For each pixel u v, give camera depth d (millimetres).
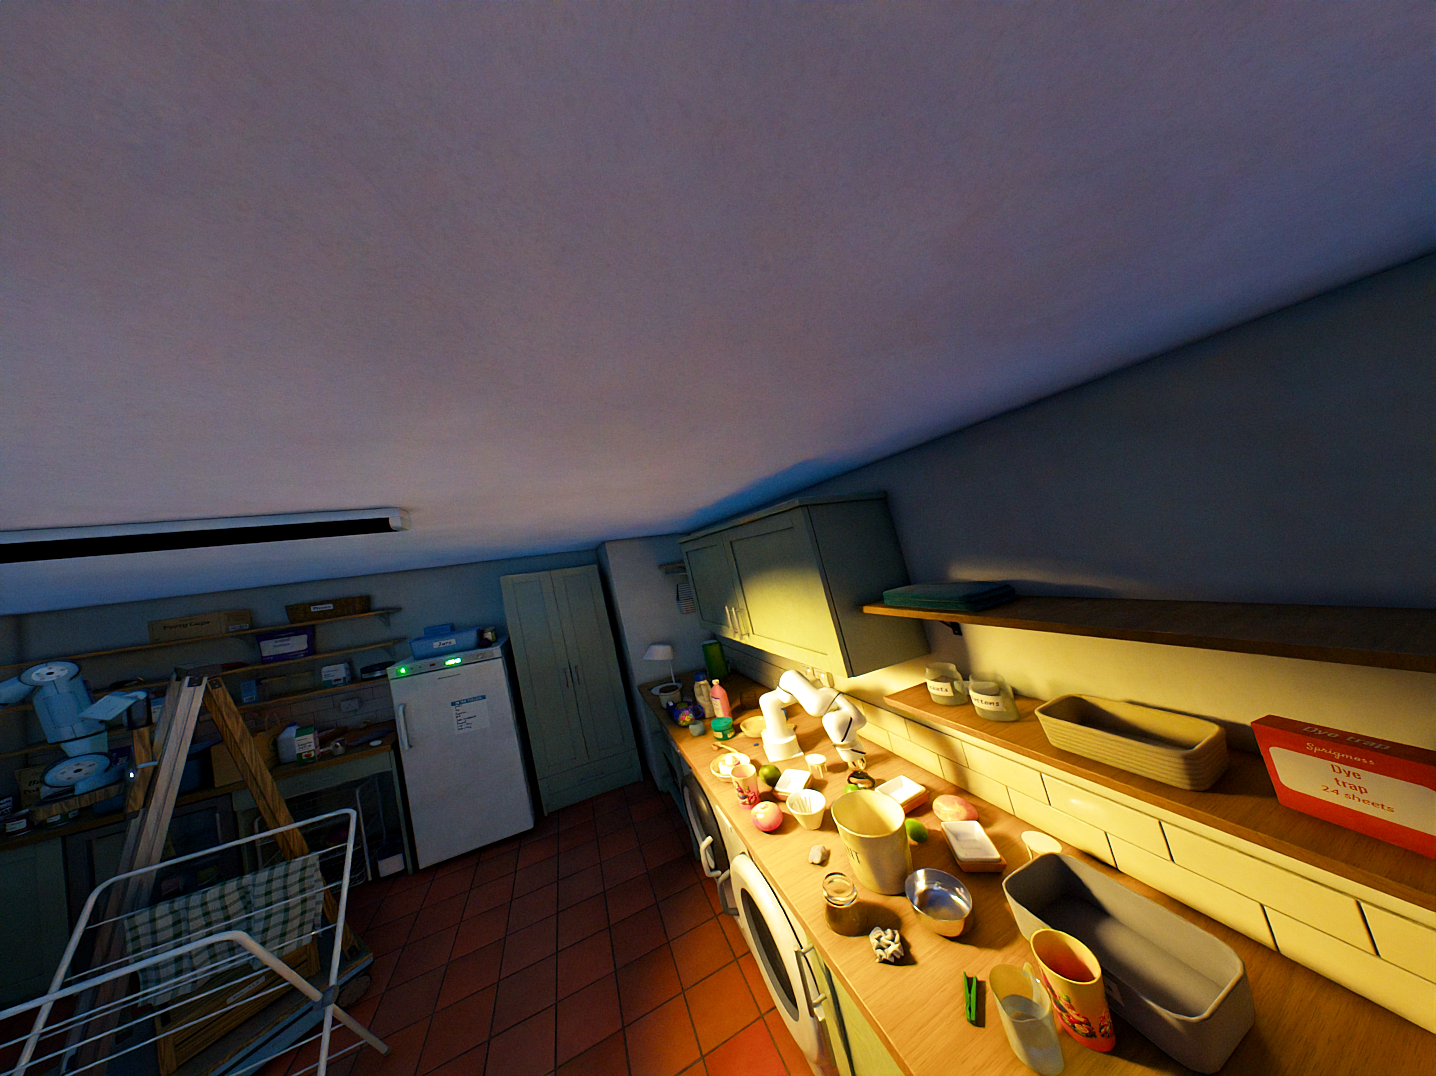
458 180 213
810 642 1164
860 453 1040
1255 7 186
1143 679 722
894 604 954
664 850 1994
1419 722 489
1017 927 725
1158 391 638
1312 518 531
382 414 461
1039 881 763
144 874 1193
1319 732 481
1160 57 201
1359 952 557
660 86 184
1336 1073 495
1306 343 511
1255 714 609
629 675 2843
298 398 403
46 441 417
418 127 186
